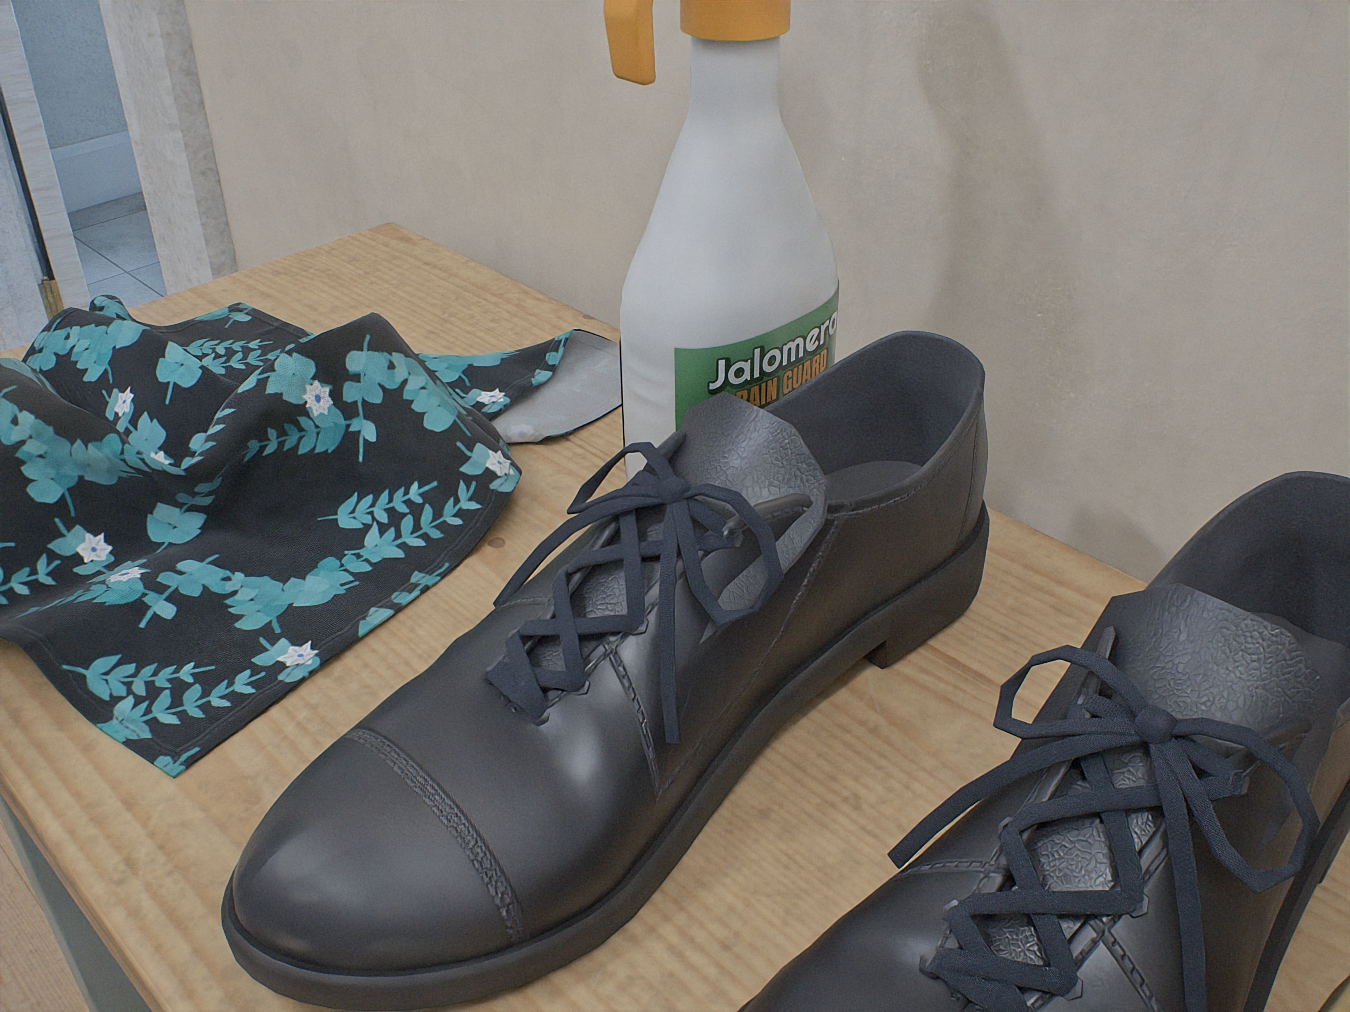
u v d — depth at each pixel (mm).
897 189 464
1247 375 393
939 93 434
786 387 434
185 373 487
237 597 421
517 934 294
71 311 527
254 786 354
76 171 2811
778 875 328
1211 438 411
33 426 422
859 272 494
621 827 308
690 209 397
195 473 426
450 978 286
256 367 554
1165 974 246
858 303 500
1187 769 255
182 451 478
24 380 430
